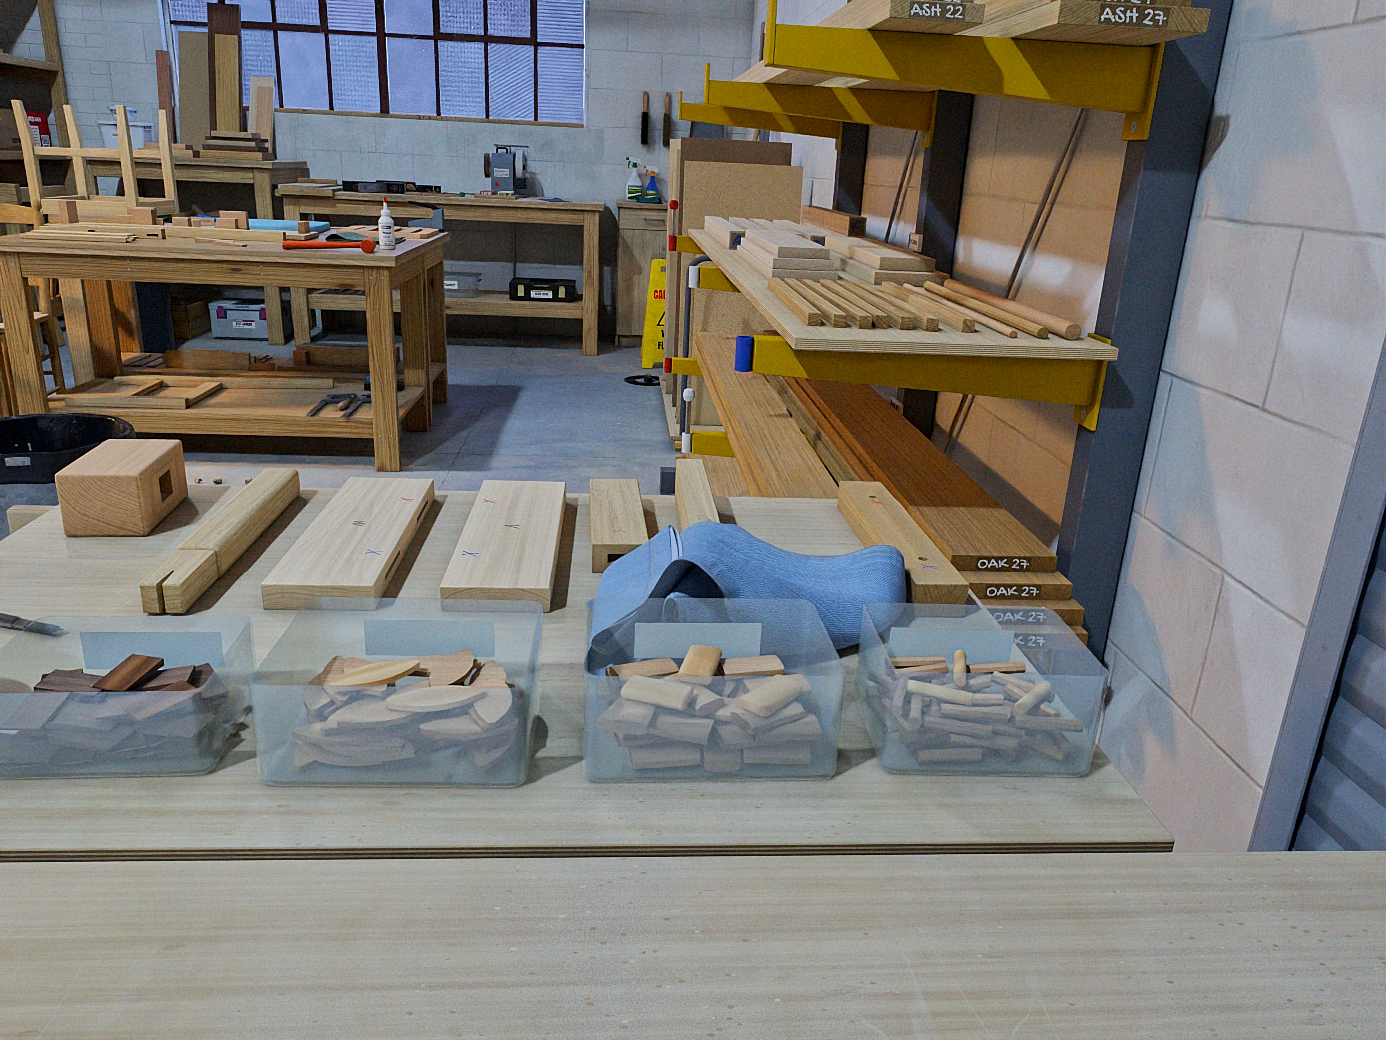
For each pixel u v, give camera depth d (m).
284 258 3.570
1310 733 1.088
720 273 2.496
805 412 2.730
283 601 0.790
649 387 5.533
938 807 0.586
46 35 6.087
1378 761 1.018
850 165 3.432
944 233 2.496
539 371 5.802
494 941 0.471
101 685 0.610
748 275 2.186
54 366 4.228
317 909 0.485
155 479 0.942
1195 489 1.462
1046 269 1.981
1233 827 1.358
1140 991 0.460
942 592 0.829
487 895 0.499
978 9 1.266
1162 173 1.457
